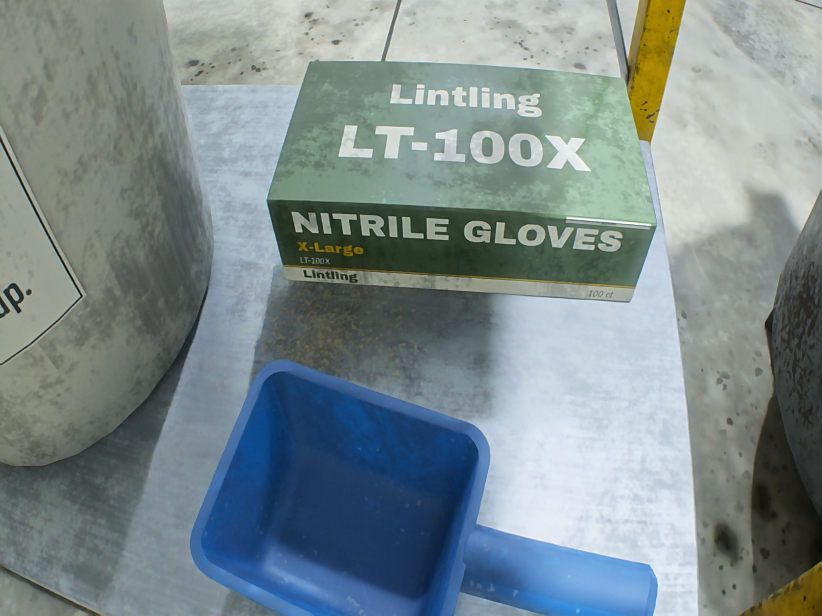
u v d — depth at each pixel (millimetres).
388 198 339
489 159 354
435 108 382
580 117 375
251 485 283
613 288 368
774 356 387
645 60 410
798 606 143
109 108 242
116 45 236
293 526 301
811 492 330
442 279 377
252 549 286
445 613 229
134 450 328
